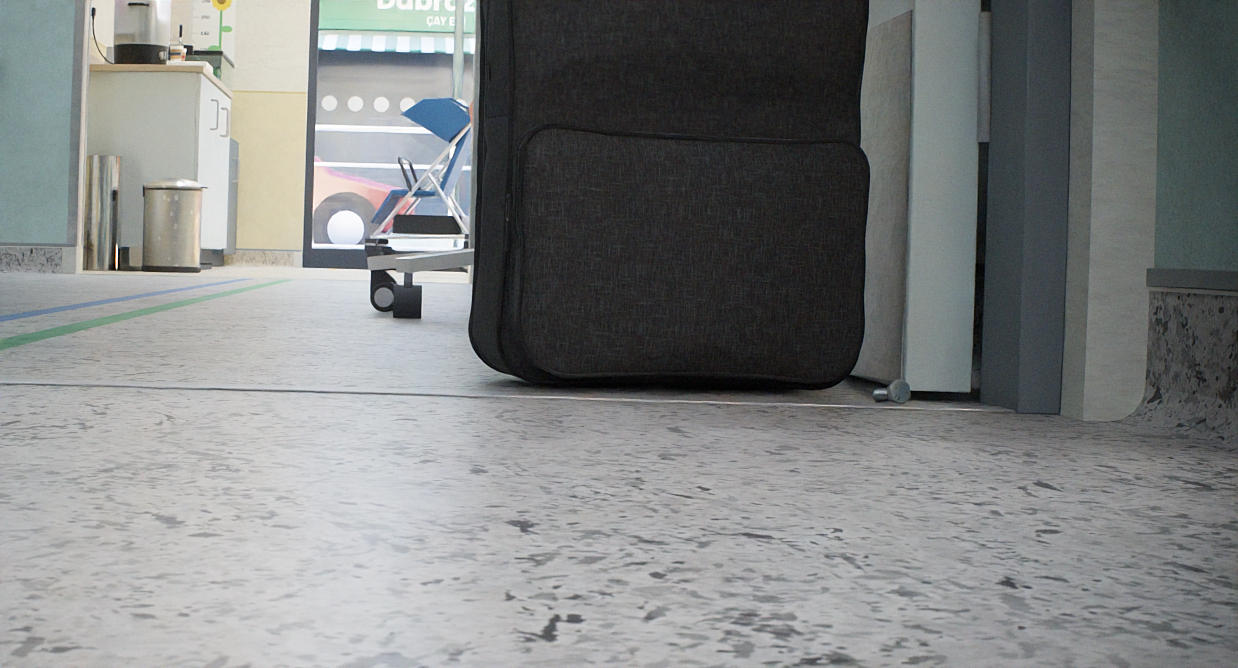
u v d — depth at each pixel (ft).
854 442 3.808
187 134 28.407
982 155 6.027
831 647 1.734
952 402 5.082
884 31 5.309
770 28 5.060
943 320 5.056
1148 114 4.527
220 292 15.397
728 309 4.989
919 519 2.648
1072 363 4.665
